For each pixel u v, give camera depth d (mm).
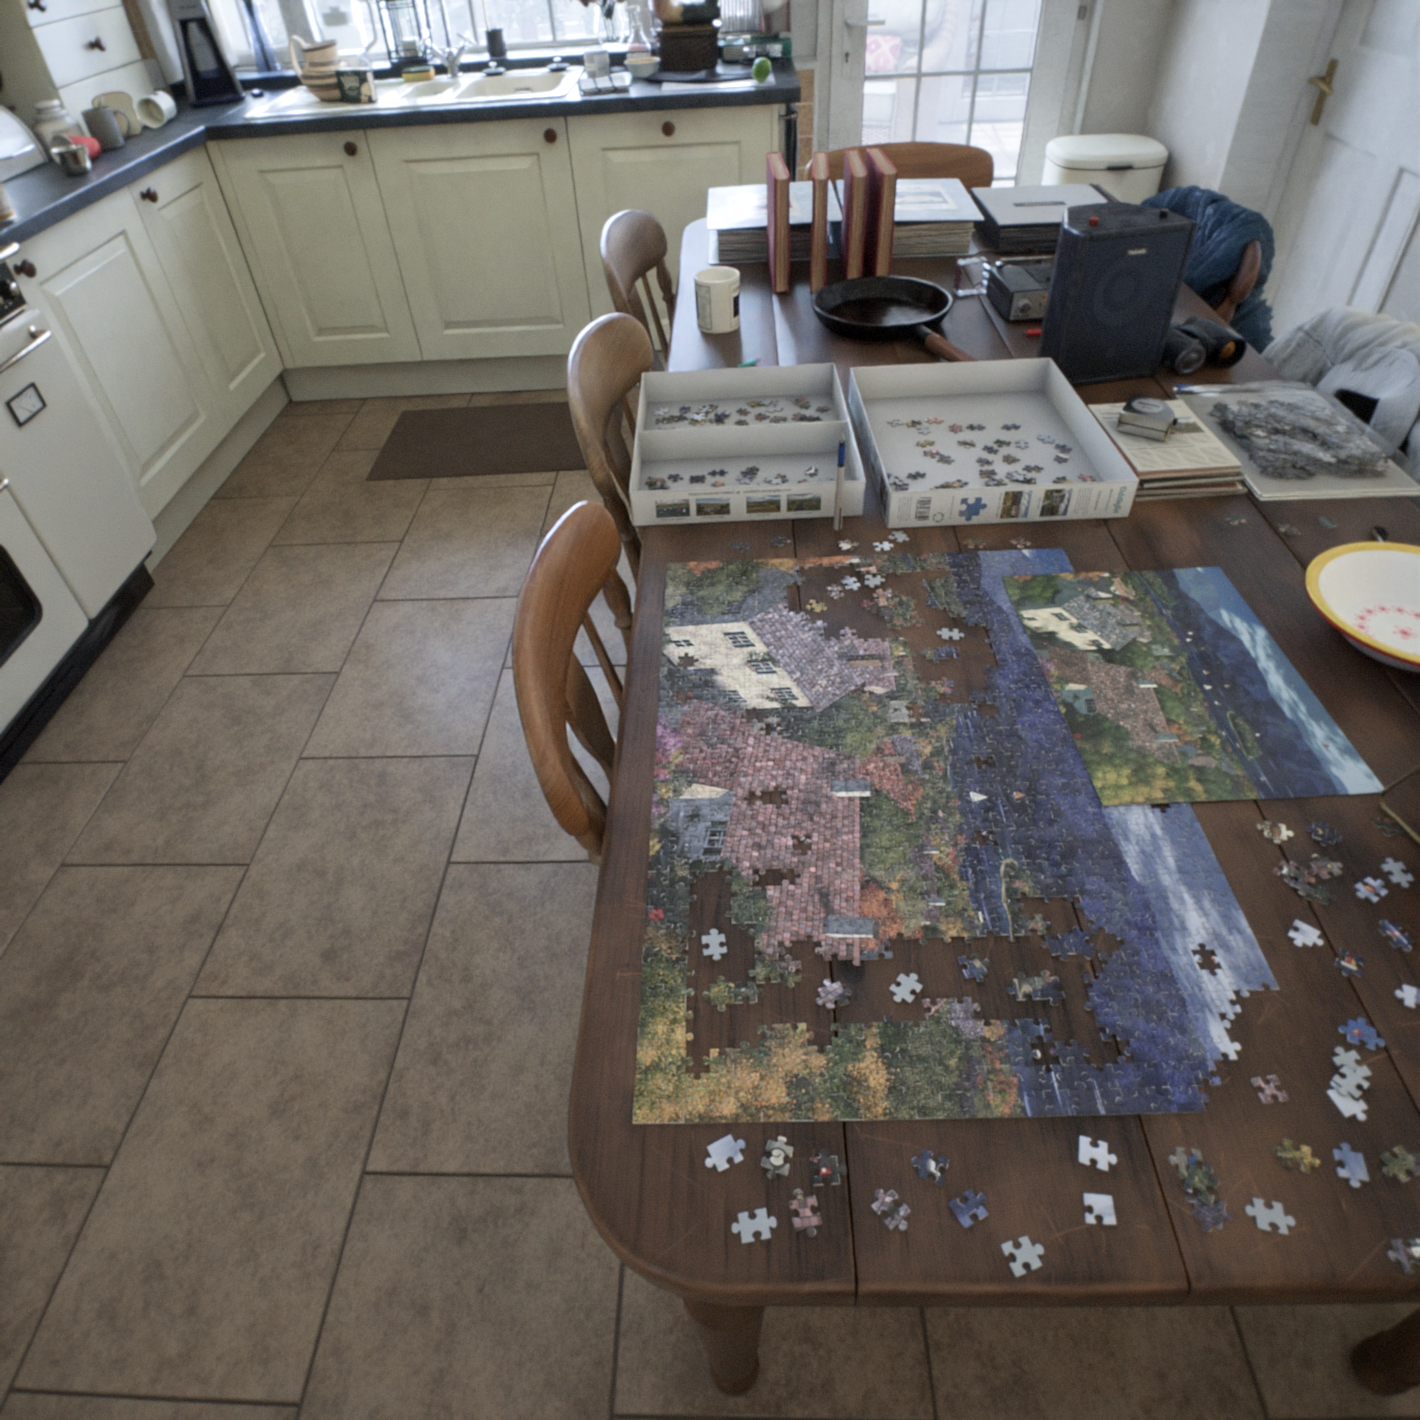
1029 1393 1114
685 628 1030
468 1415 1128
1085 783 834
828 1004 688
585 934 1636
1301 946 703
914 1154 608
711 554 1138
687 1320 1193
